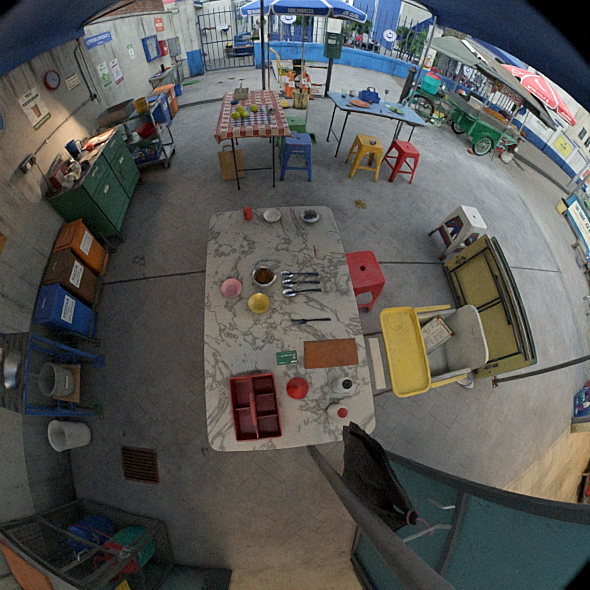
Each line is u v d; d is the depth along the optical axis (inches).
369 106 75.77
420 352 38.40
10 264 39.75
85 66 42.66
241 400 35.43
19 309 44.02
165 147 98.44
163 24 85.27
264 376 35.63
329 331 39.42
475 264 64.23
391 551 7.48
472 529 15.13
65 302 54.94
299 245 45.43
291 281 42.42
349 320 40.08
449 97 99.52
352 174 93.18
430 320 44.84
